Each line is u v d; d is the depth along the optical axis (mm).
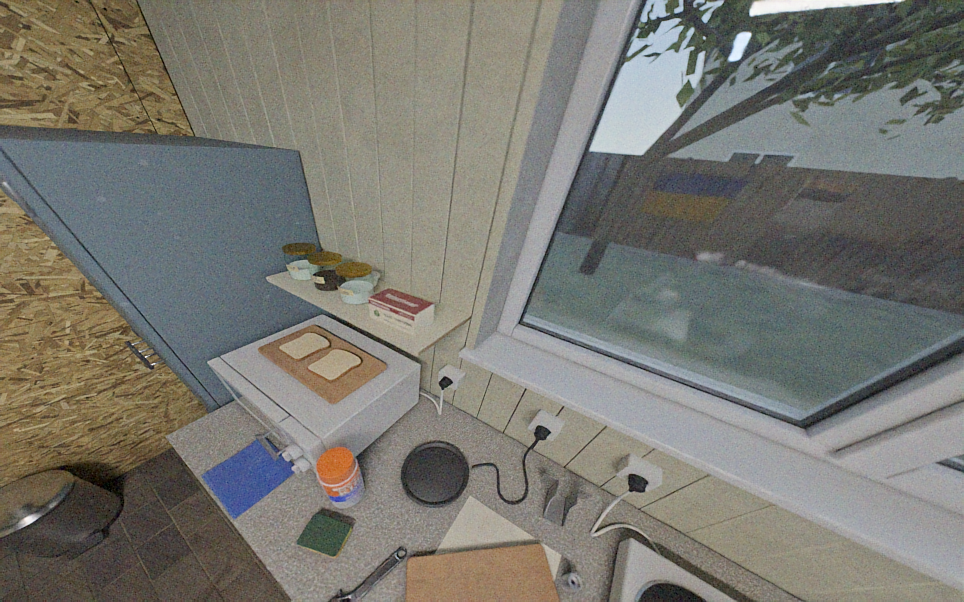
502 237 557
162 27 792
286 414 664
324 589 571
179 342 742
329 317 1120
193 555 1144
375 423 794
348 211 769
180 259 659
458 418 954
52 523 1021
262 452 789
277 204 766
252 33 632
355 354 836
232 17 638
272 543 629
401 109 534
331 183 748
